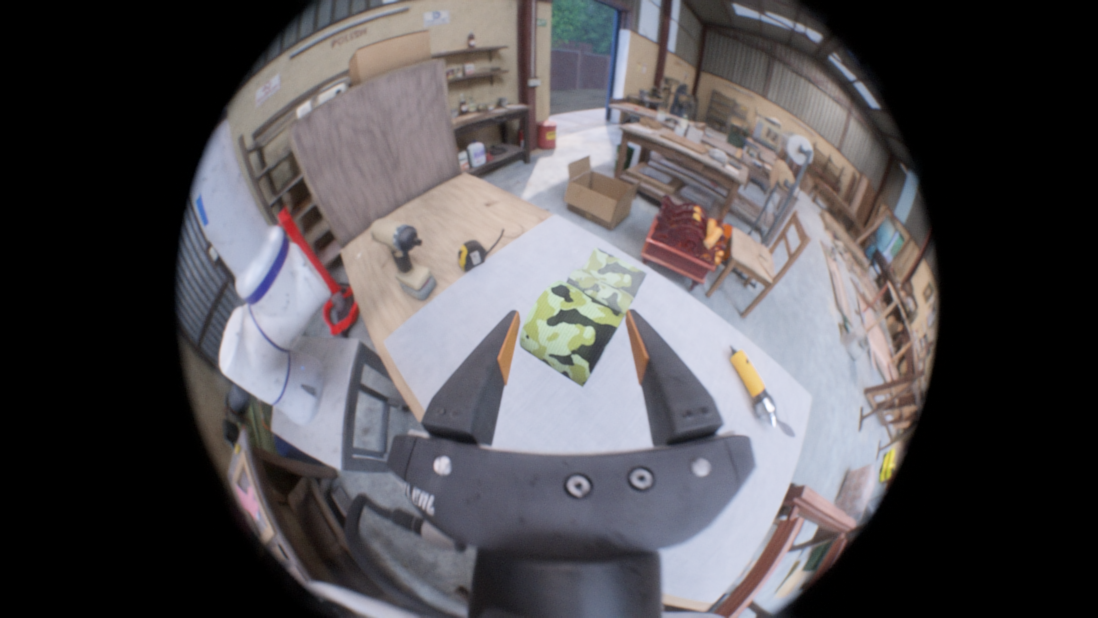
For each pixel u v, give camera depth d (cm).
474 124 195.2
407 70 46.5
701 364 47.2
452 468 5.6
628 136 195.3
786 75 284.7
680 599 14.0
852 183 305.4
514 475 5.6
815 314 157.4
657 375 9.3
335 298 132.0
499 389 10.8
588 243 68.6
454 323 52.0
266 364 19.8
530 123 278.9
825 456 71.9
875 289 202.8
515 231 71.3
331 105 33.7
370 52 30.8
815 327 147.7
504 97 229.6
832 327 146.8
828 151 343.5
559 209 221.6
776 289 174.7
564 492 5.1
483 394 8.9
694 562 20.4
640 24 267.0
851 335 122.2
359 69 33.0
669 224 145.6
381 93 46.0
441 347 48.4
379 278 59.6
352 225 68.7
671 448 6.0
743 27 235.9
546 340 14.1
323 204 53.3
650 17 258.5
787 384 42.0
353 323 141.3
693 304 57.0
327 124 37.3
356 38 58.2
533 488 5.2
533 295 57.3
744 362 42.8
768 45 234.9
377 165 64.0
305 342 42.7
